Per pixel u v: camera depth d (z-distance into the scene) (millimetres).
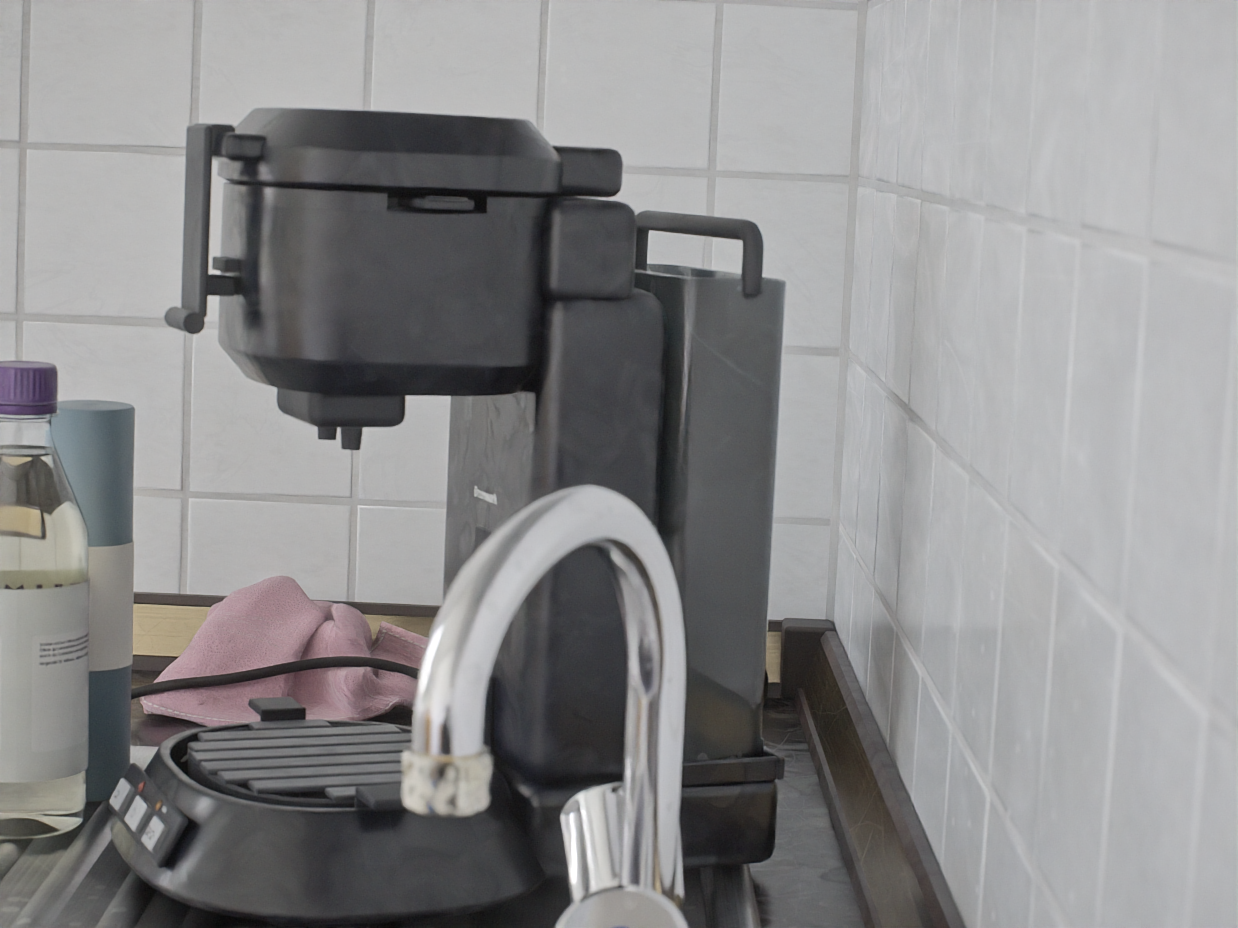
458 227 1045
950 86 1094
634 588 827
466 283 1050
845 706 1335
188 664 1383
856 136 1486
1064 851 760
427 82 1482
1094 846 716
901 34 1290
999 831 883
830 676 1418
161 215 1490
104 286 1495
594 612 1094
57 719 1142
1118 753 690
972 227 1013
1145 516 670
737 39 1481
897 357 1252
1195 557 612
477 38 1479
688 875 1151
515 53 1480
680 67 1482
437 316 1046
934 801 1050
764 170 1491
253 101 1482
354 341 1036
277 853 1030
